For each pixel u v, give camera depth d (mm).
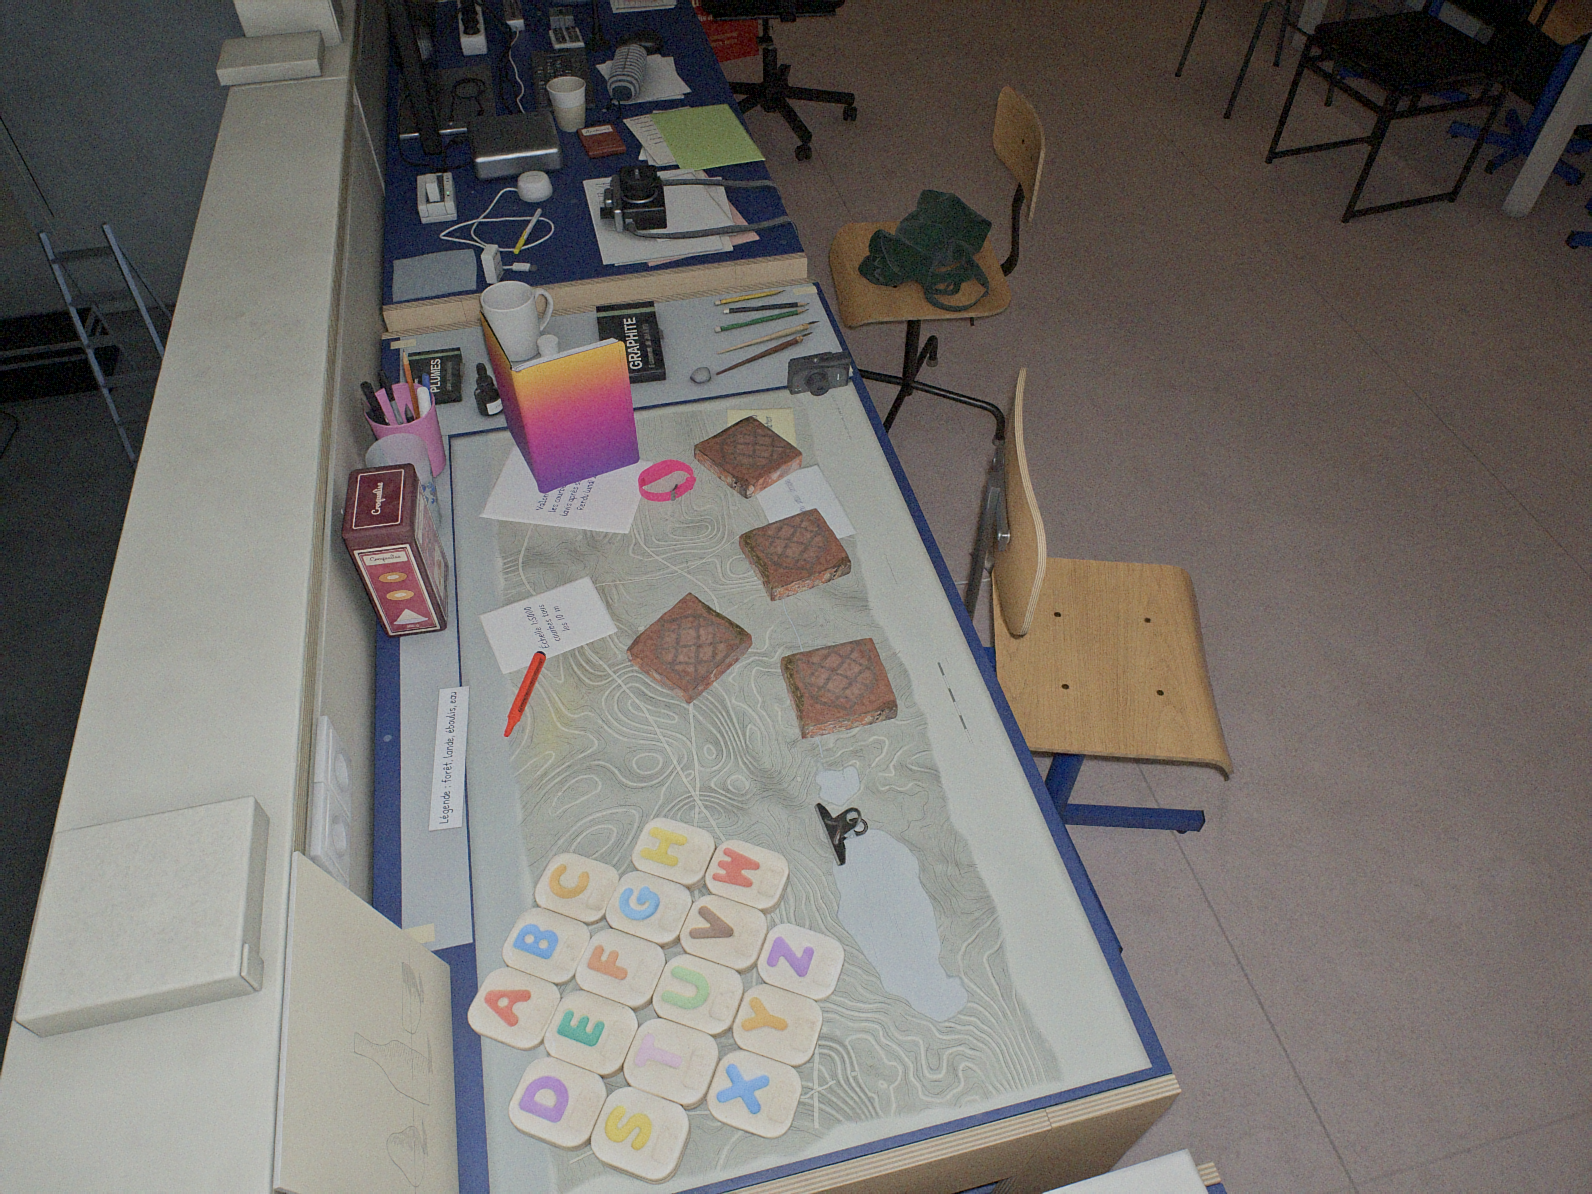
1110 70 4194
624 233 1935
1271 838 2010
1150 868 1969
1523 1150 1655
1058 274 3243
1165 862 1977
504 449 1565
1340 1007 1802
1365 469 2686
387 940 953
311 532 1080
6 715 6109
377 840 1153
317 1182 738
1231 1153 1653
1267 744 2148
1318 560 2480
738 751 1232
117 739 915
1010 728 1256
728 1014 1018
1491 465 2702
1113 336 3040
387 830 1161
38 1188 687
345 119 1672
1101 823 2001
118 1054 744
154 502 1104
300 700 948
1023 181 2314
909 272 2340
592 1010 1018
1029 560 1279
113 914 775
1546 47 3985
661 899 1091
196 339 1288
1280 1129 1676
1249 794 2072
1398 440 2761
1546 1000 1810
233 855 807
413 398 1490
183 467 1139
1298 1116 1688
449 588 1388
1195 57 4288
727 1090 983
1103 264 3282
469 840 1155
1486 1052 1753
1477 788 2084
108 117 7626
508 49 2451
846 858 1145
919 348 2992
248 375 1243
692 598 1345
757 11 3327
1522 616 2374
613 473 1533
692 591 1389
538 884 1110
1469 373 2951
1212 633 2334
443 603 1339
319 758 1016
